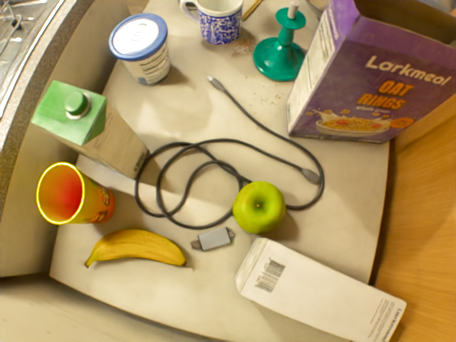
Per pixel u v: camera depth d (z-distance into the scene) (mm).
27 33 343
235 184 451
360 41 207
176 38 516
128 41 390
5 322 226
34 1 359
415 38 185
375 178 448
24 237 374
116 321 394
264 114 476
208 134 470
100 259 404
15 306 279
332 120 381
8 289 316
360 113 347
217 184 451
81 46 413
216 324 402
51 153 418
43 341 235
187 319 405
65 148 458
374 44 207
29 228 386
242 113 477
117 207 446
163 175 456
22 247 370
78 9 363
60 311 340
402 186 454
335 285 282
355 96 305
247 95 484
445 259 277
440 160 343
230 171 445
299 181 450
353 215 435
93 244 433
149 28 394
